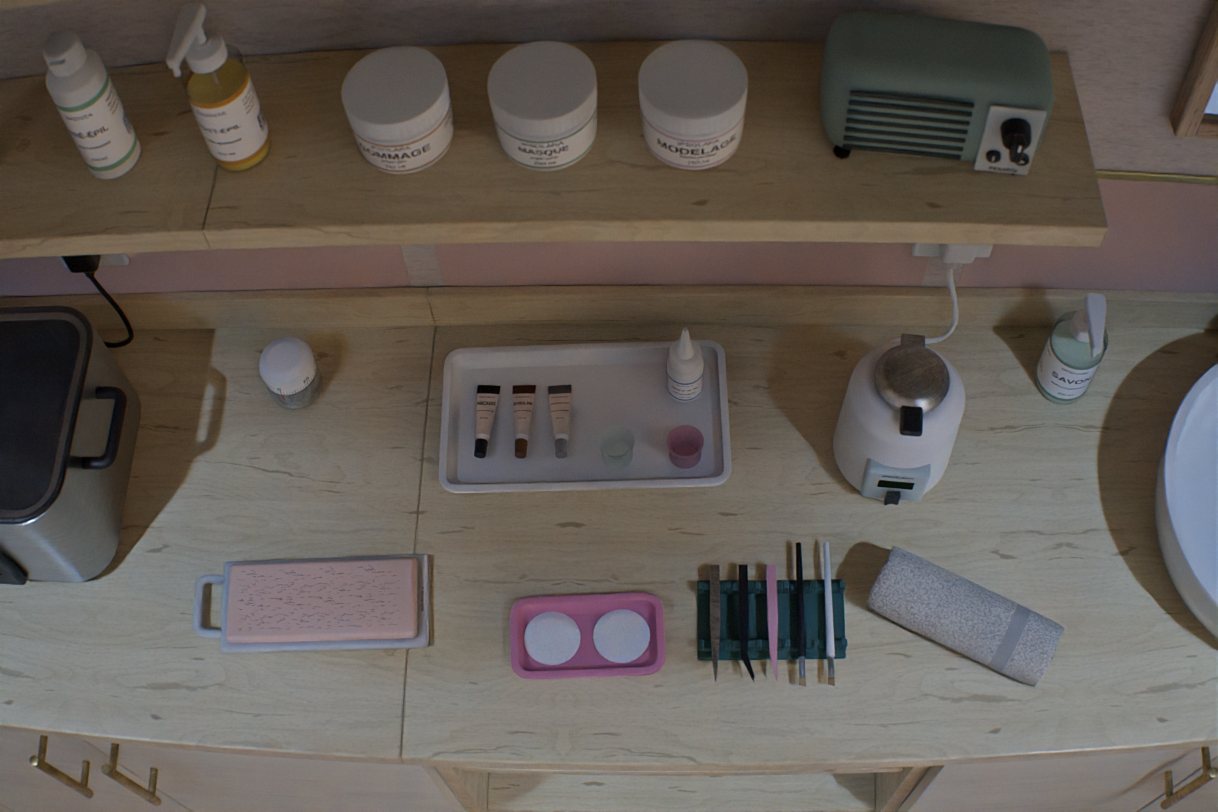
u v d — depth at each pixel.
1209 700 1.287
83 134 1.034
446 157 1.084
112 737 1.308
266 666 1.343
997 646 1.269
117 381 1.394
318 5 1.100
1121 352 1.484
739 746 1.292
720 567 1.381
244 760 1.441
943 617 1.284
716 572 1.359
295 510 1.425
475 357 1.491
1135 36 1.102
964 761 1.288
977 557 1.375
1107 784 1.524
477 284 1.477
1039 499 1.403
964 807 1.603
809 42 1.132
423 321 1.517
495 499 1.425
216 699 1.326
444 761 1.297
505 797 1.766
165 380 1.505
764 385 1.478
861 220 1.043
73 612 1.373
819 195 1.055
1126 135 1.223
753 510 1.410
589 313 1.498
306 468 1.448
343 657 1.346
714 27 1.125
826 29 1.122
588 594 1.372
